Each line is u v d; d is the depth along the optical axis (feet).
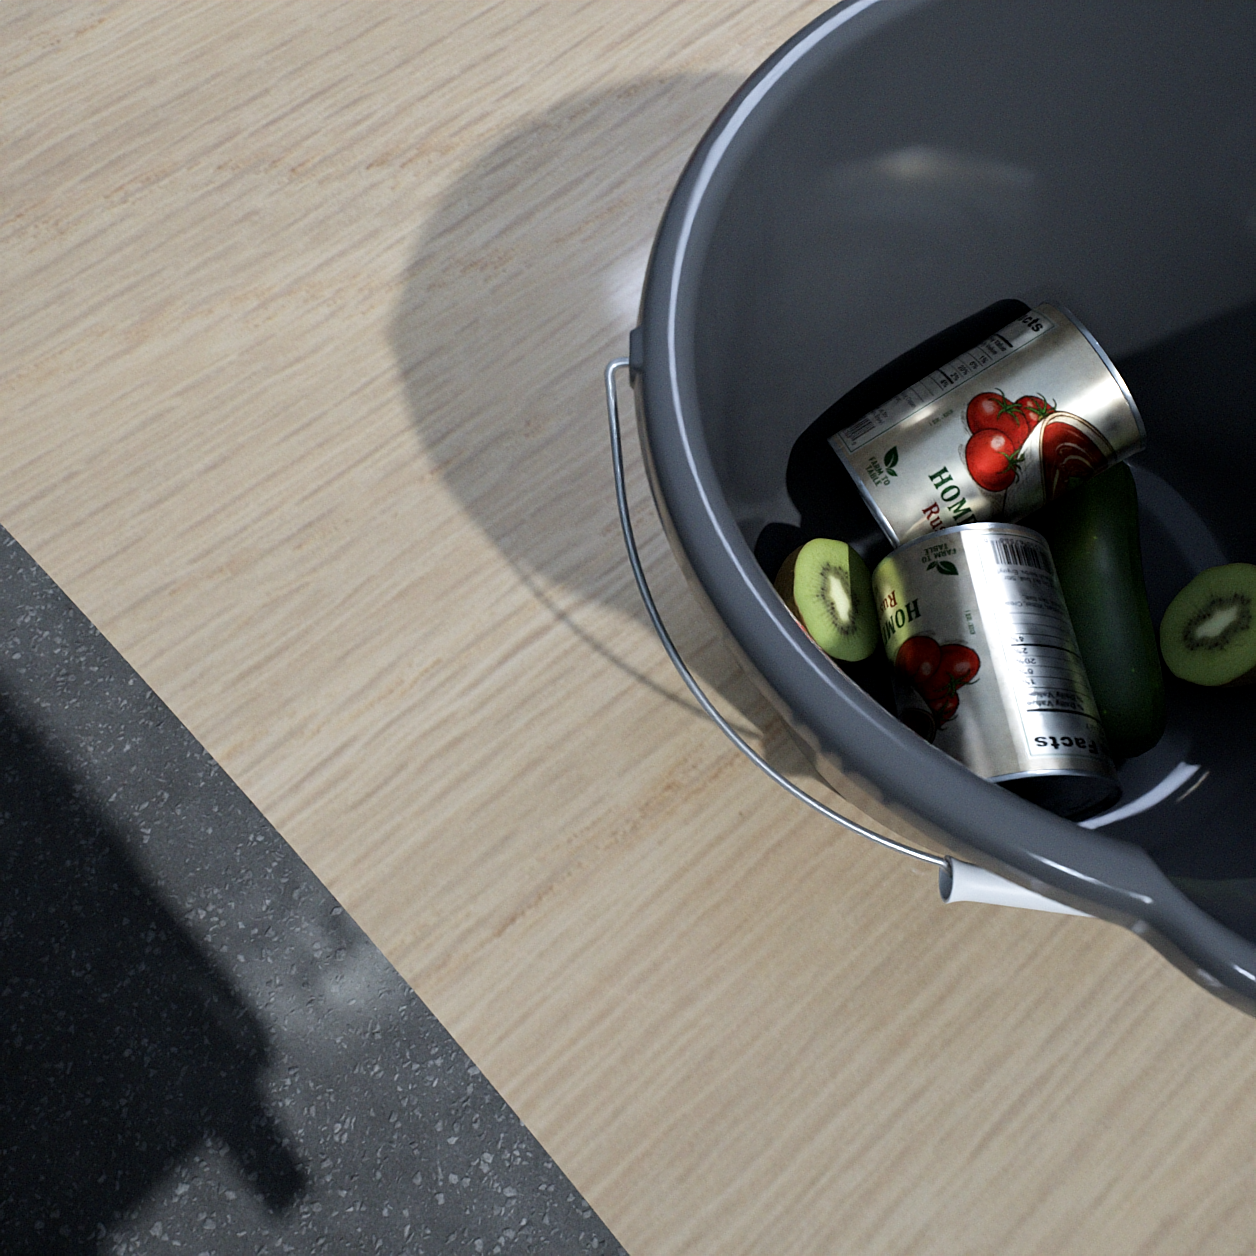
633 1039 1.681
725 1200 1.607
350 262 2.203
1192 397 1.878
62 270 2.190
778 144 1.358
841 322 1.752
